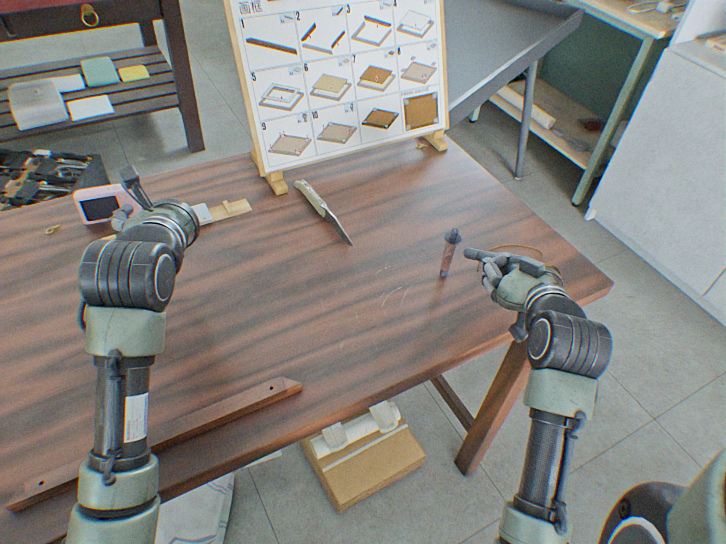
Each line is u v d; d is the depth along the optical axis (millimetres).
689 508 188
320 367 717
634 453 1524
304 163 993
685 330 1871
